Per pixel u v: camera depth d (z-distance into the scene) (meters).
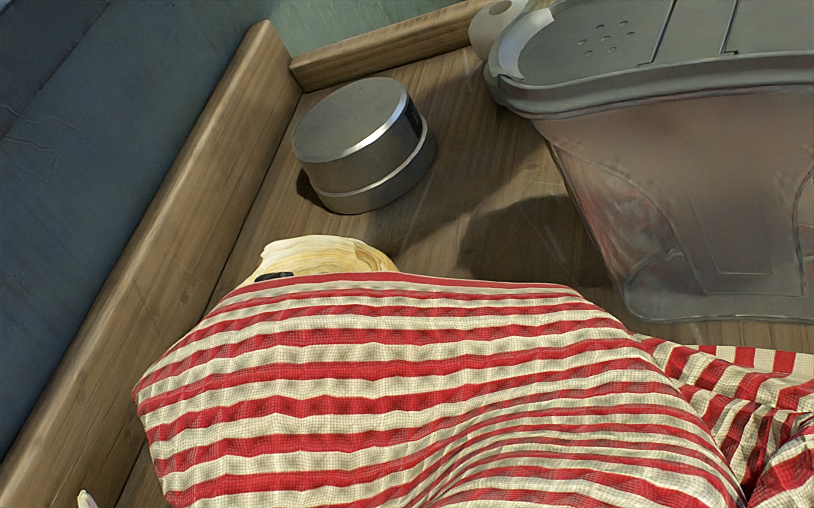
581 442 0.236
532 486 0.209
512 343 0.301
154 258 0.416
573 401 0.265
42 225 0.382
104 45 0.435
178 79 0.481
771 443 0.243
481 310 0.317
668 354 0.288
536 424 0.255
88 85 0.421
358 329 0.308
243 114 0.501
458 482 0.226
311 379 0.300
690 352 0.285
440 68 0.513
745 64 0.221
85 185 0.408
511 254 0.375
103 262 0.409
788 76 0.217
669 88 0.234
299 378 0.300
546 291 0.327
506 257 0.375
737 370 0.273
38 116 0.391
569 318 0.303
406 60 0.530
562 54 0.262
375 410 0.296
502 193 0.407
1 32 0.376
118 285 0.397
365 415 0.296
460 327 0.310
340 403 0.298
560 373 0.282
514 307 0.317
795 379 0.271
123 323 0.392
